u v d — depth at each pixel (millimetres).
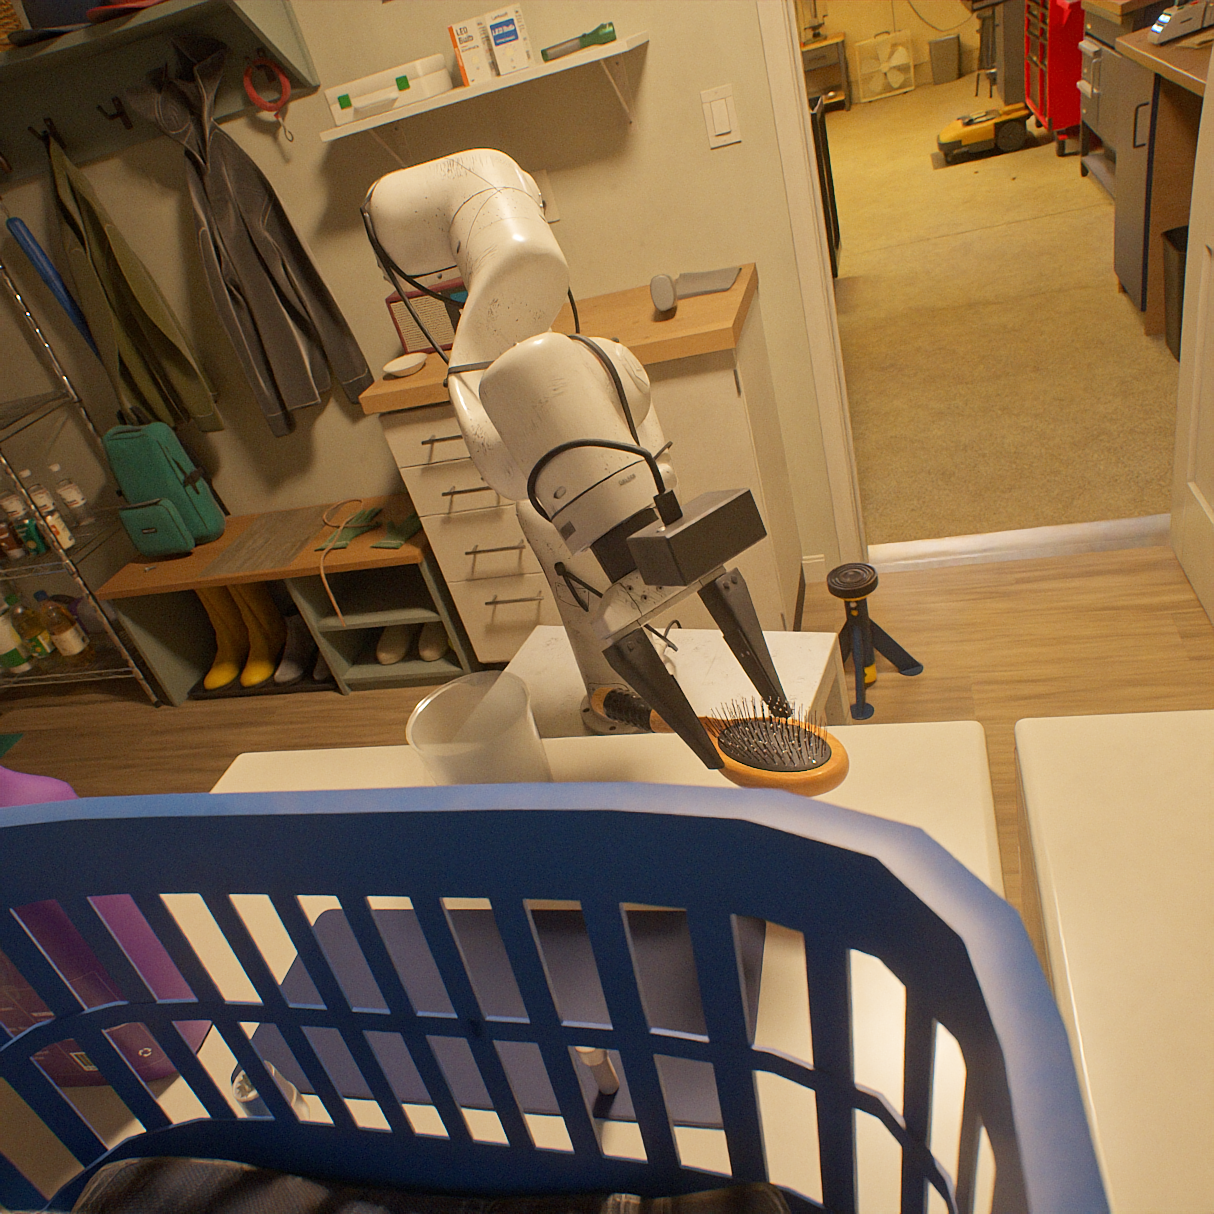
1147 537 2463
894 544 2750
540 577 2401
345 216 2418
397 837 385
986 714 2098
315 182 2385
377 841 390
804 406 2426
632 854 354
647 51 2050
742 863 336
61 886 458
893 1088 498
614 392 642
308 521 2856
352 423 2772
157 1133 534
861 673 2185
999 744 2015
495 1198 485
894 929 302
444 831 377
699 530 534
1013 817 1850
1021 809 683
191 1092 613
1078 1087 228
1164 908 540
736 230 2220
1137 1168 441
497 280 739
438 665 2757
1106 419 3034
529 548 2357
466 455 2244
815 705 1071
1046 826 608
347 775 852
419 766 834
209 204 2397
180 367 2653
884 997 542
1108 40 4496
